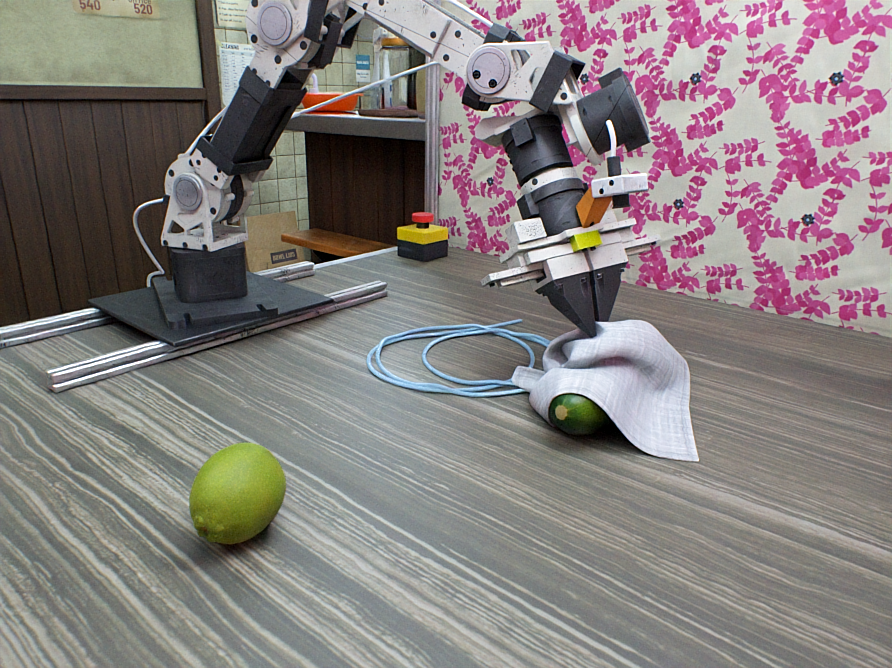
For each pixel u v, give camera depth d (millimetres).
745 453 565
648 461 550
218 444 566
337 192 1801
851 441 588
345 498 494
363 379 698
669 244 1011
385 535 453
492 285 616
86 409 623
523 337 819
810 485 520
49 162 2223
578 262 625
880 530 467
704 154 945
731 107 906
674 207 992
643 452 564
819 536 460
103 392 659
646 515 479
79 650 357
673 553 440
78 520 464
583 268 626
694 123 943
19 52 2088
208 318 771
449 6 1173
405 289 1018
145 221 2518
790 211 889
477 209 1241
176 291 847
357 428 596
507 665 352
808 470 541
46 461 536
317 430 592
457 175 1253
